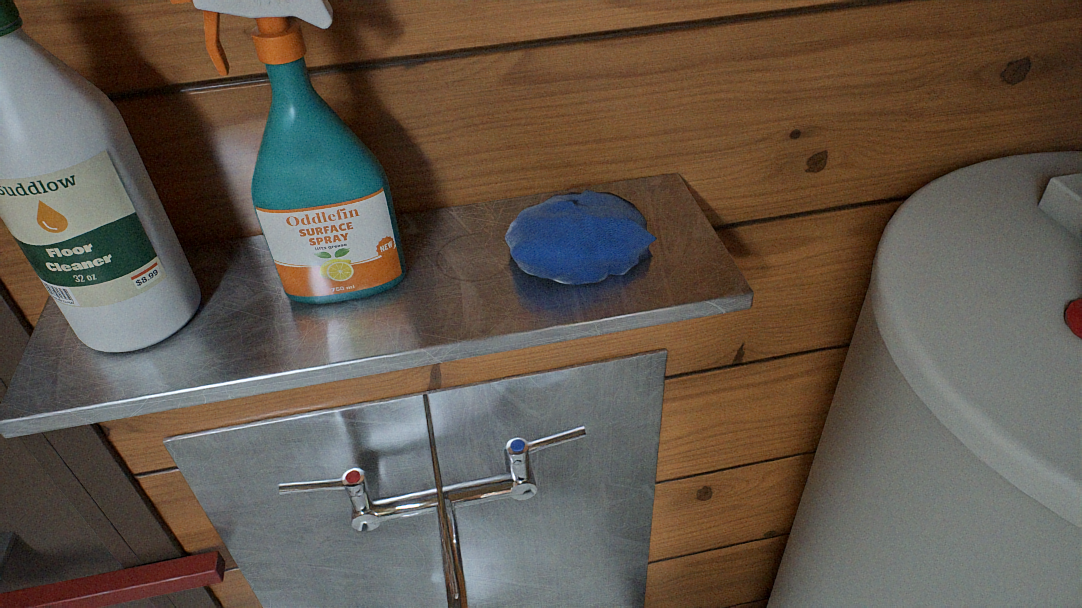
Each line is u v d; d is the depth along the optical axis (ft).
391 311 2.070
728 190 2.653
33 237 1.724
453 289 2.129
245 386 1.914
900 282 2.118
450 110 2.246
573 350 3.021
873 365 2.185
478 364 2.964
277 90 1.737
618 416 3.311
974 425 1.769
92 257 1.778
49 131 1.605
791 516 4.252
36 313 2.412
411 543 3.624
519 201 2.447
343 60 2.086
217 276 2.220
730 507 4.055
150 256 1.879
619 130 2.407
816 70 2.409
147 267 1.881
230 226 2.350
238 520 3.249
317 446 3.045
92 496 2.952
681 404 3.388
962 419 1.797
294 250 1.963
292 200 1.868
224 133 2.153
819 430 3.747
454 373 2.969
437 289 2.132
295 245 1.952
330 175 1.856
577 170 2.473
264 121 2.153
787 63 2.372
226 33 1.979
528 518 3.687
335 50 2.064
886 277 2.143
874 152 2.674
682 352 3.161
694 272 2.140
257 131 2.168
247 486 3.117
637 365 3.117
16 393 1.898
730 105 2.429
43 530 3.579
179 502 3.136
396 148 2.291
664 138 2.460
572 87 2.277
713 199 2.665
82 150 1.653
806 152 2.613
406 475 3.280
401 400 2.970
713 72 2.340
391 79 2.148
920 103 2.576
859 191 2.779
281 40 1.650
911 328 1.981
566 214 2.113
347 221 1.932
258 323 2.057
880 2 2.300
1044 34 2.495
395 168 2.334
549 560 3.983
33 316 2.417
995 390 1.808
